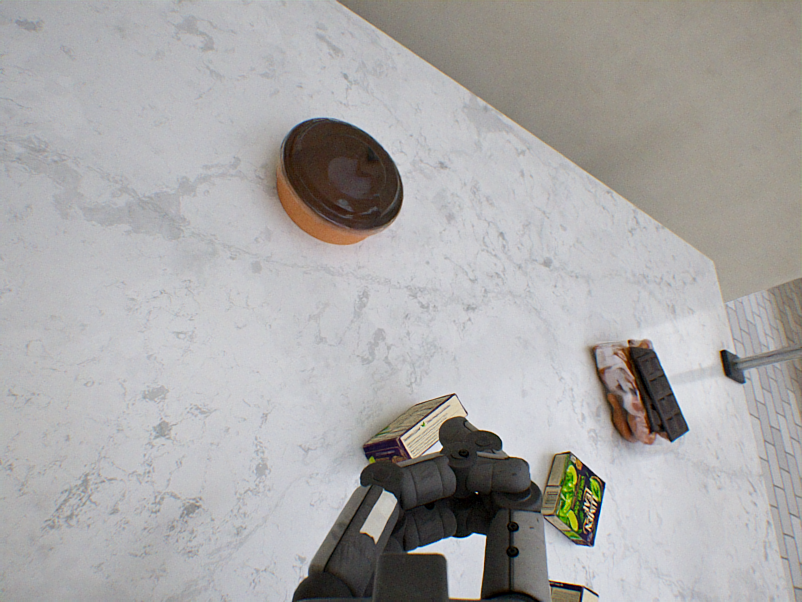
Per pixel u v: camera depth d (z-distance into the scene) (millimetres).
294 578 383
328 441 442
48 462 326
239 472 391
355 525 129
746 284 1521
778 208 1230
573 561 546
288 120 562
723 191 1219
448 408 442
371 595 132
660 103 1044
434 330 563
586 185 905
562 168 878
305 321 476
